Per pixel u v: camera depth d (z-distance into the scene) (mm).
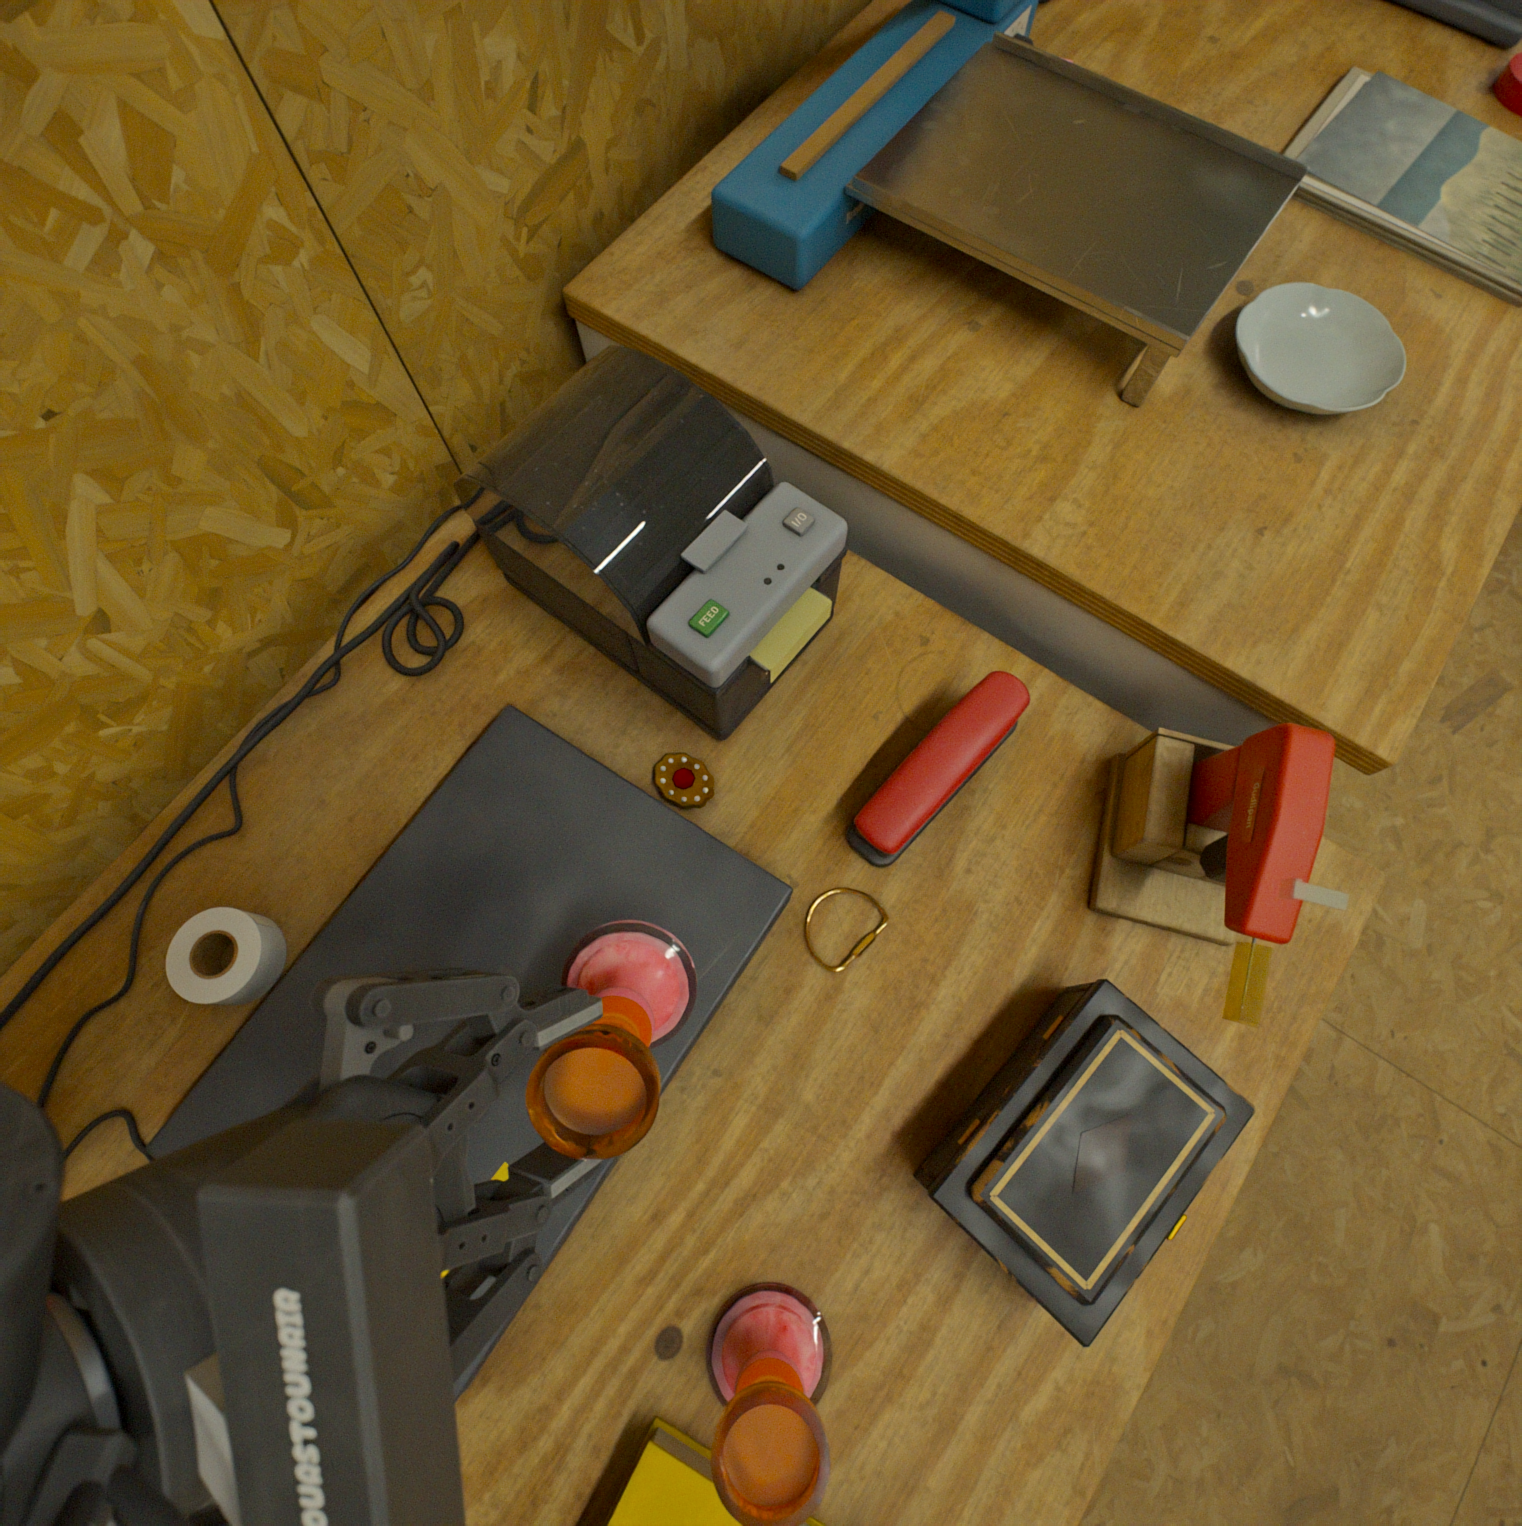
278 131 390
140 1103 477
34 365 359
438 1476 154
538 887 488
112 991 497
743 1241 455
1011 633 599
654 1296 446
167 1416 155
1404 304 575
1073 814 536
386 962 474
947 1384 434
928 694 563
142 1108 476
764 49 637
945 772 487
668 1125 475
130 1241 167
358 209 442
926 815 487
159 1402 154
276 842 528
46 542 405
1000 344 560
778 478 617
